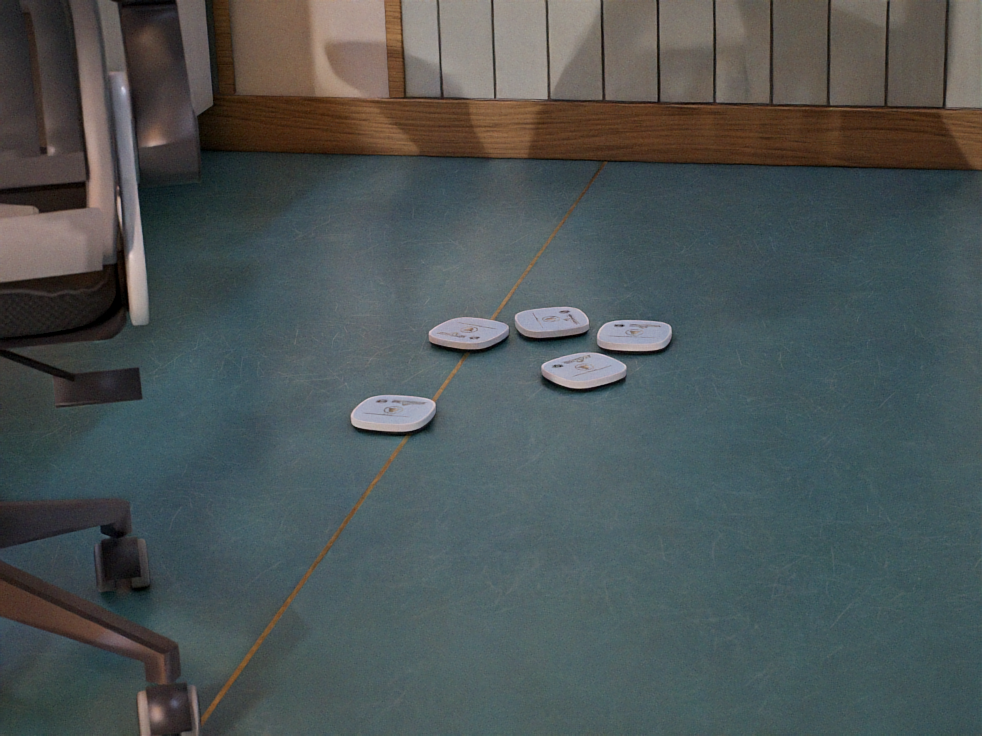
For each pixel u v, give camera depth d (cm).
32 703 214.8
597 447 269.5
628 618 227.0
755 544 242.3
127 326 317.6
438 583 236.2
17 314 188.8
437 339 303.7
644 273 331.5
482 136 394.6
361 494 258.8
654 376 291.3
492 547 244.0
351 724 208.8
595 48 385.4
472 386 290.3
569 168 387.4
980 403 278.3
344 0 393.6
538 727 207.0
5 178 182.5
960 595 229.1
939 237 342.7
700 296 320.7
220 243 353.5
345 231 357.2
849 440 268.7
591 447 269.6
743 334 305.1
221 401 288.5
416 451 270.4
